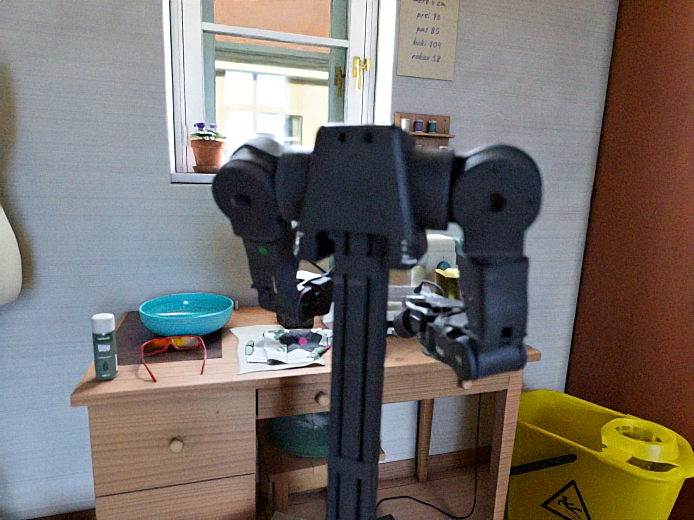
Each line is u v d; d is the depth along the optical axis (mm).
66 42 1180
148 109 1265
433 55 1465
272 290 664
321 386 1012
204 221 1367
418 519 1536
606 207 1691
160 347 1049
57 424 1360
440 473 1783
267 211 558
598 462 1256
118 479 918
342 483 596
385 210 483
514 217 460
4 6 1129
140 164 1286
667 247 1465
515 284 511
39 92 1185
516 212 458
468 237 484
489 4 1490
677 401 1443
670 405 1465
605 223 1697
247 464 994
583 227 1781
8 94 1166
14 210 1220
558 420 1612
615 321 1663
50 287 1282
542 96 1614
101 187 1269
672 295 1452
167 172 1311
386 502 1612
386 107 1486
